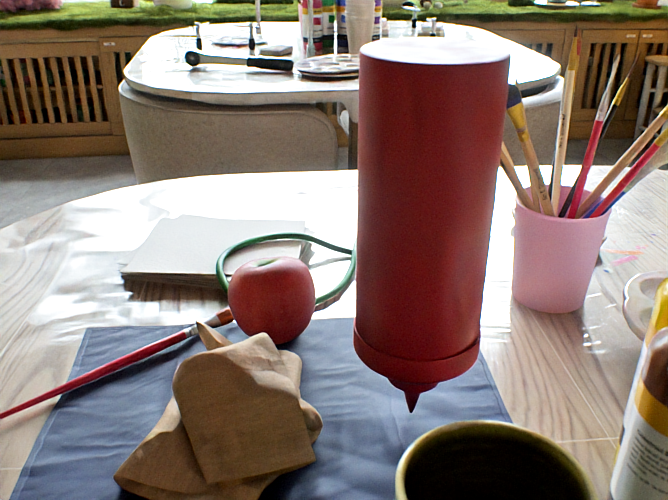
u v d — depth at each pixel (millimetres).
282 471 380
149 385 471
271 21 3108
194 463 384
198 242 650
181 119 1340
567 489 271
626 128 3575
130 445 416
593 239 526
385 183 337
